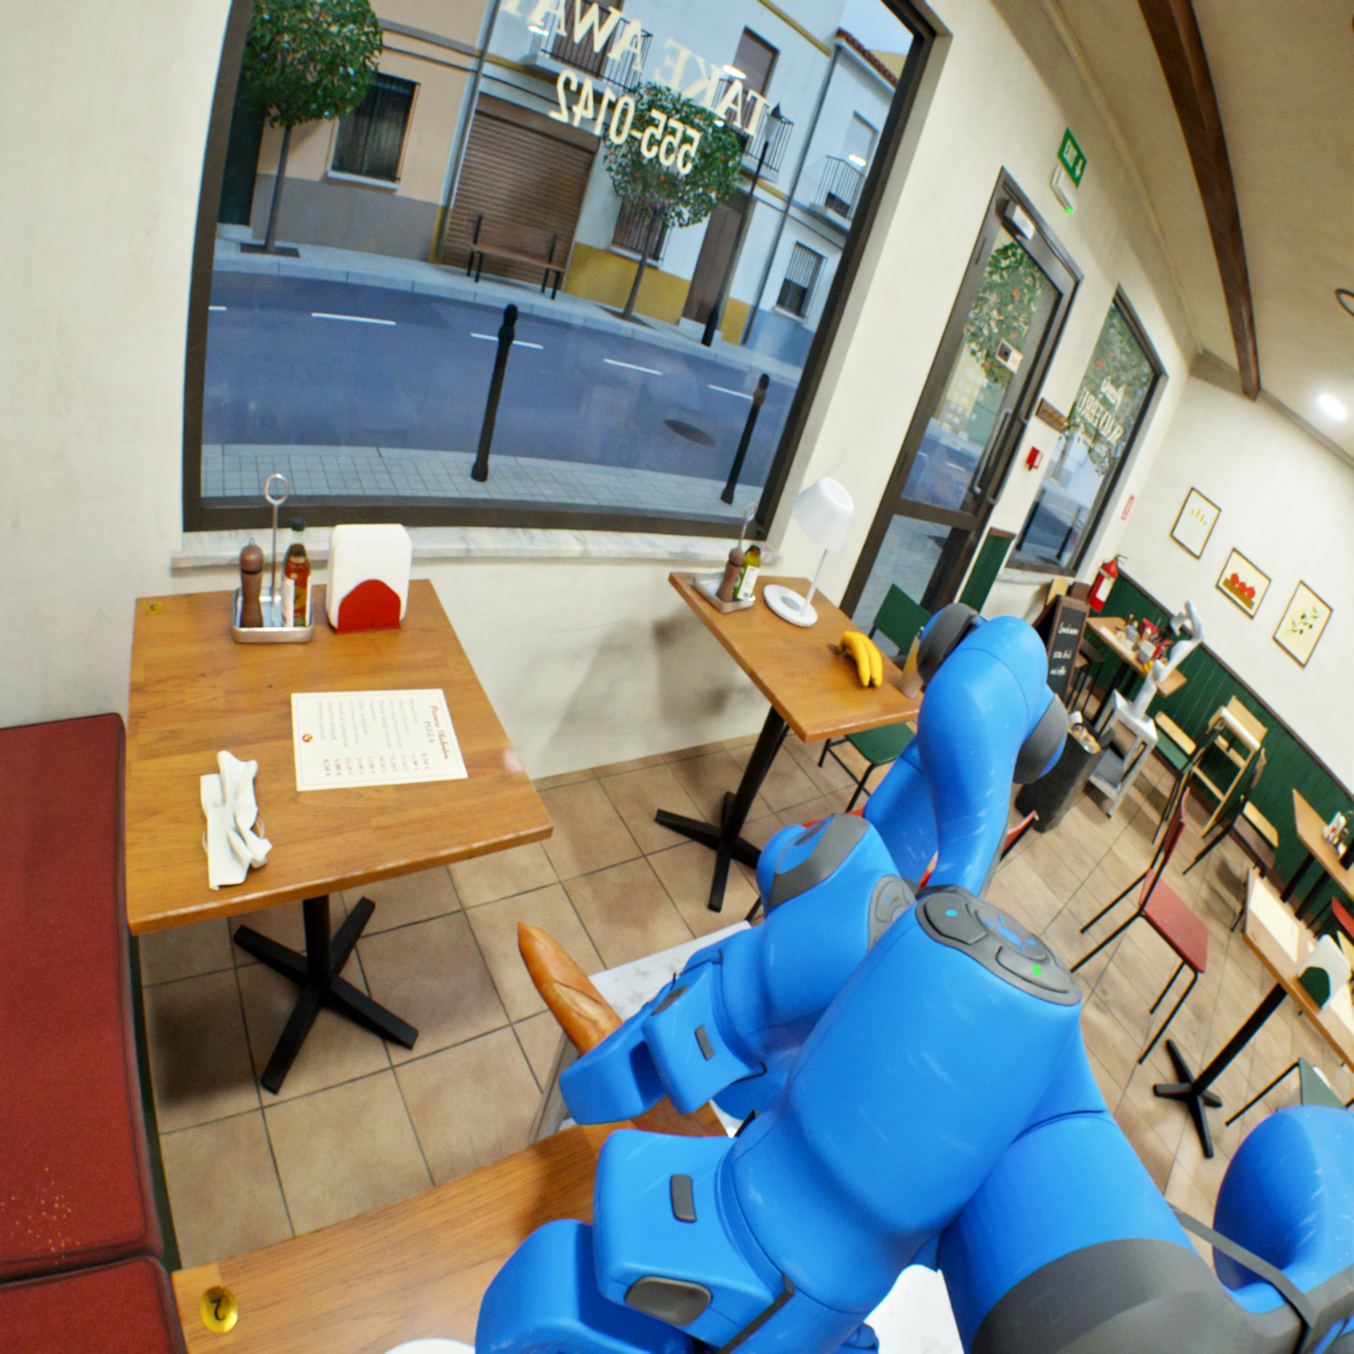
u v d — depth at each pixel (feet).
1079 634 12.886
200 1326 1.373
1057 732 2.353
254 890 2.608
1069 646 12.744
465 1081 4.815
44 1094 2.129
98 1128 2.207
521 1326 0.734
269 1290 1.573
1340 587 12.501
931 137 6.079
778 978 1.413
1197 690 16.152
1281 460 13.513
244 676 3.479
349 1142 4.074
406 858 3.112
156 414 3.449
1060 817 11.293
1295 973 5.667
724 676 8.837
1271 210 6.256
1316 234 5.745
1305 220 5.713
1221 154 5.848
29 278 2.449
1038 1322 0.512
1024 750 2.393
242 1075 4.017
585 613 6.833
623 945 6.410
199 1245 3.051
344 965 5.067
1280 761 14.190
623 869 7.141
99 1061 2.422
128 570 3.774
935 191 6.540
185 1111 3.605
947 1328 2.594
